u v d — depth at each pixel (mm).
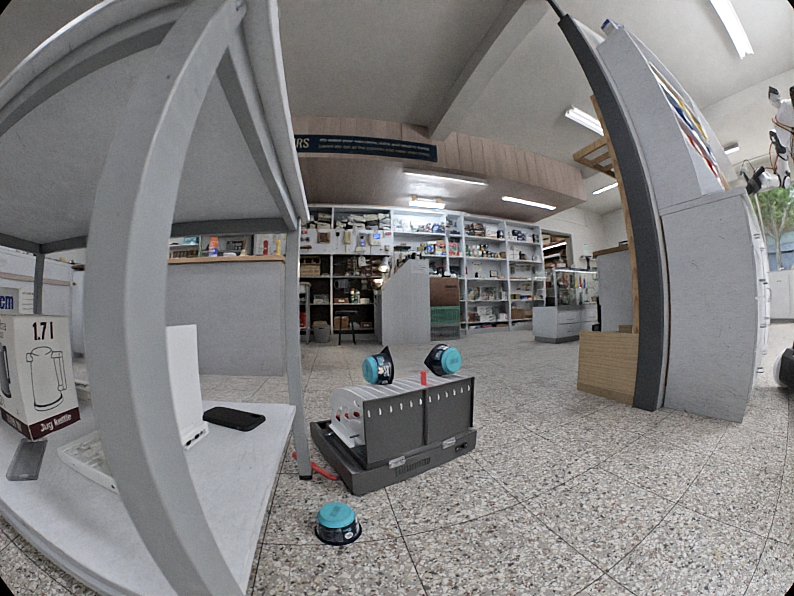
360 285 4530
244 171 412
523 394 1358
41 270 427
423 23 1608
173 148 100
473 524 465
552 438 820
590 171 3781
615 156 976
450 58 2036
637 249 924
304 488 606
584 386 1244
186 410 373
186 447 344
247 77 188
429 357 844
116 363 74
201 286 1736
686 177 668
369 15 1508
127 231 78
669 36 862
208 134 285
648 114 765
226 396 1295
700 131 834
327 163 3103
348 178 3566
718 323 580
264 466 354
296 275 677
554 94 2323
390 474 643
